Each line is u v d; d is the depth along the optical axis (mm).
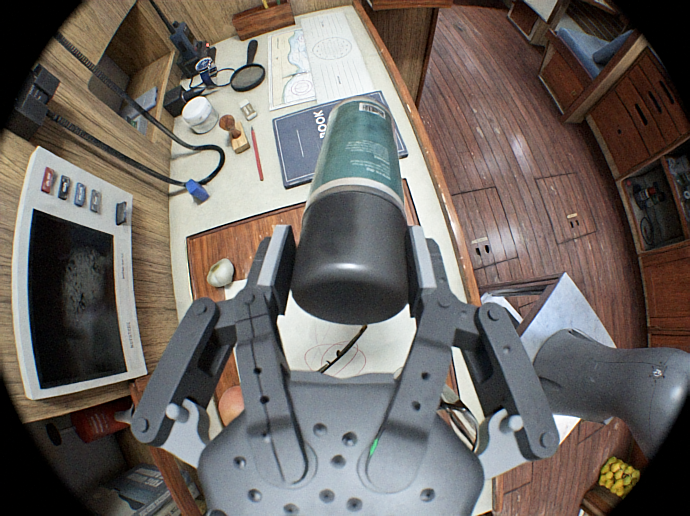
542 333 545
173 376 71
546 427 56
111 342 236
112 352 233
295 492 51
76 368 170
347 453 59
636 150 839
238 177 460
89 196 238
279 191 449
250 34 520
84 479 200
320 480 54
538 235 1197
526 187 1242
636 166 885
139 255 358
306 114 454
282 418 60
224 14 465
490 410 78
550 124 1294
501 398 71
